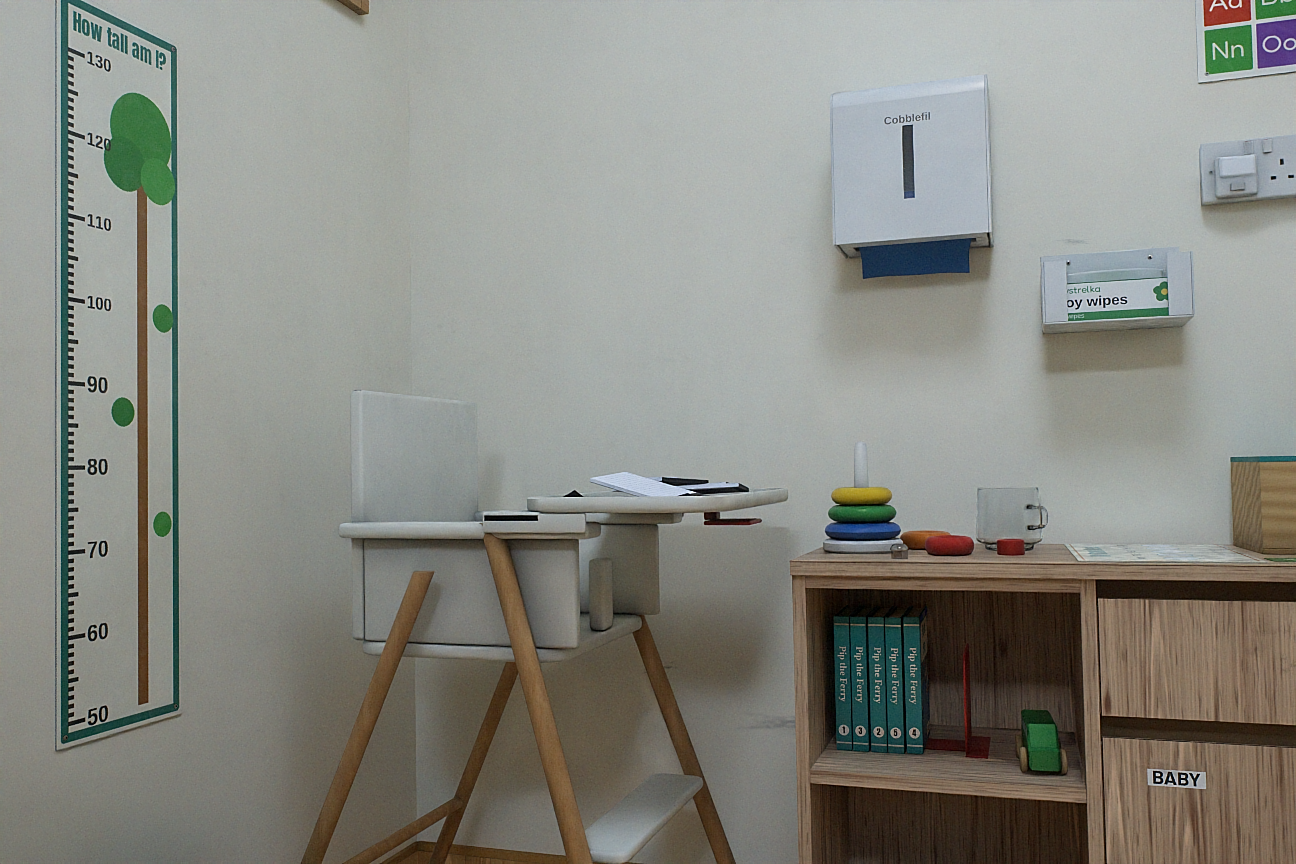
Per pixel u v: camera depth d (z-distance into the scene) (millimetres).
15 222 1247
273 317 1673
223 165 1577
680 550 1871
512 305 1984
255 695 1609
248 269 1622
